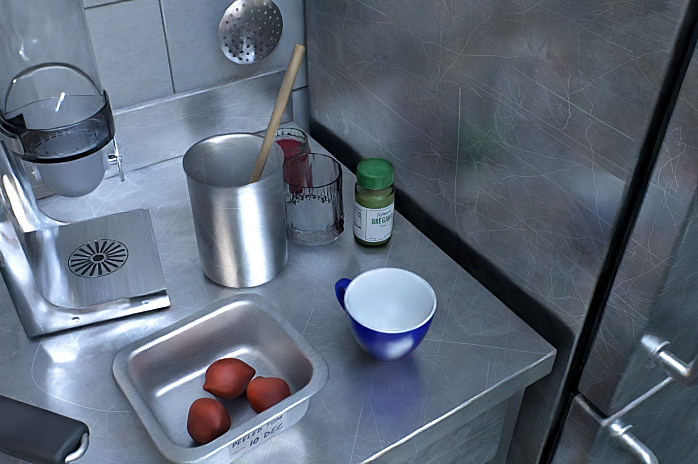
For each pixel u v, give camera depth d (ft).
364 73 3.189
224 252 2.691
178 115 3.432
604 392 2.555
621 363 2.428
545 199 2.456
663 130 2.014
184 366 2.434
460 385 2.445
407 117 3.014
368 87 3.201
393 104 3.072
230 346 2.529
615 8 1.949
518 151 2.489
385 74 3.045
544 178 2.424
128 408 2.351
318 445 2.248
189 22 3.292
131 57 3.226
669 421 3.125
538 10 2.188
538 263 2.607
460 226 2.956
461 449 2.616
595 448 2.724
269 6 3.484
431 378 2.467
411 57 2.840
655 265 2.153
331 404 2.374
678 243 2.060
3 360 2.506
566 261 2.473
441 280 2.865
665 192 2.030
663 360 2.451
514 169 2.540
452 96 2.701
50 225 2.942
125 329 2.631
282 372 2.450
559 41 2.159
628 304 2.305
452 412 2.370
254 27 3.290
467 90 2.613
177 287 2.813
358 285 2.510
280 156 2.676
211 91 3.462
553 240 2.493
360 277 2.504
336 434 2.281
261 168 2.708
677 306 2.343
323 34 3.385
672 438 3.335
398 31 2.855
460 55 2.578
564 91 2.211
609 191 2.195
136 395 2.133
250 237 2.653
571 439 2.823
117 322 2.658
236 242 2.653
